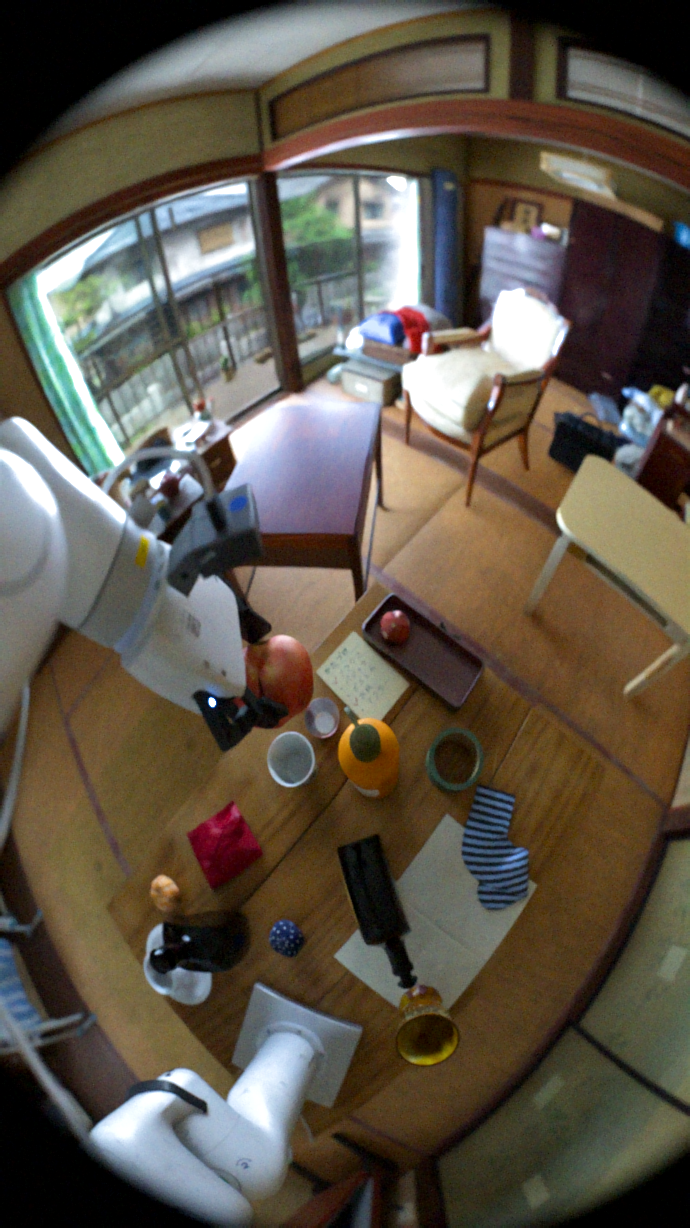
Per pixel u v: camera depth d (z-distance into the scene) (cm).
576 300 205.4
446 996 36.9
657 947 62.2
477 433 143.7
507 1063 62.5
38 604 6.3
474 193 204.1
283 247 154.0
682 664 135.6
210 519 16.7
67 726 122.4
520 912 43.1
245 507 18.2
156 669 18.4
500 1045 67.5
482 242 250.5
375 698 60.8
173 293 128.7
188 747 123.2
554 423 230.6
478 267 272.7
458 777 54.6
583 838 104.7
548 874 45.7
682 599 92.2
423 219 202.6
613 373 230.2
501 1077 59.1
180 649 19.2
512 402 144.1
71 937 71.9
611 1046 43.8
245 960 39.1
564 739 56.5
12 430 7.4
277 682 30.5
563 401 253.8
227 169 83.6
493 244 220.2
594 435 175.8
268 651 32.1
